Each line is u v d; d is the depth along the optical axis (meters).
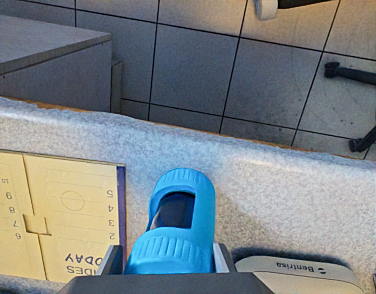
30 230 0.348
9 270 0.376
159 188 0.274
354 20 1.022
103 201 0.314
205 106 1.206
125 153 0.294
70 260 0.357
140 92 1.206
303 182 0.289
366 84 1.109
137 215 0.327
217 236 0.329
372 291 0.342
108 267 0.181
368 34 1.036
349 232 0.309
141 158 0.295
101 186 0.305
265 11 0.886
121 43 1.130
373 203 0.292
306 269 0.305
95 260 0.353
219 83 1.160
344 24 1.030
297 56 1.090
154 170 0.299
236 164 0.288
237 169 0.290
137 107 1.236
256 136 1.241
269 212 0.308
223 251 0.206
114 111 1.162
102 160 0.300
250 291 0.142
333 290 0.291
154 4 1.060
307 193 0.294
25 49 0.620
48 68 0.653
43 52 0.630
